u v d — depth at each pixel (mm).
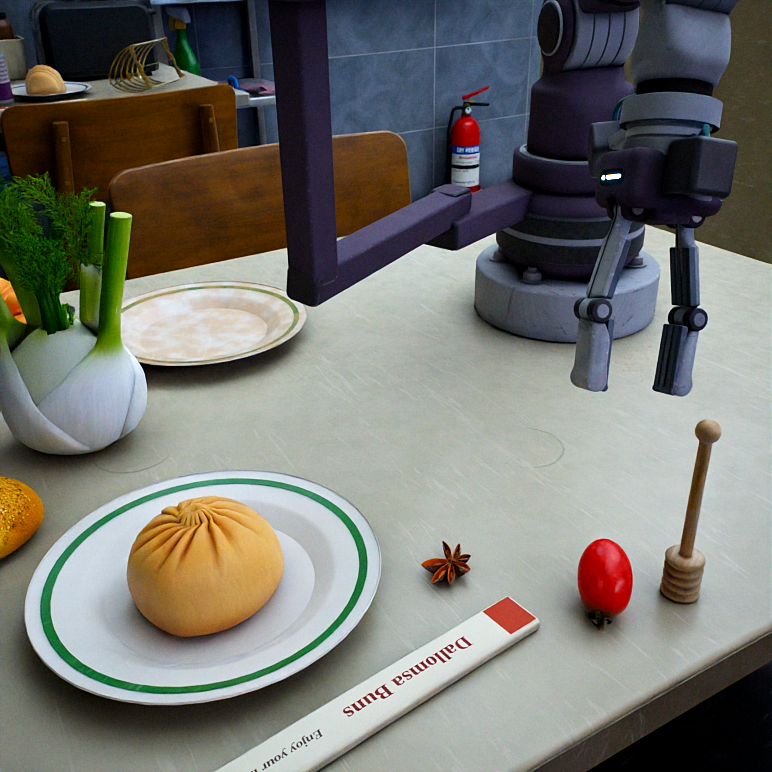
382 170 1304
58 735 401
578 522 534
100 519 518
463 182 3641
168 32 2955
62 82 1958
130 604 471
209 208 1189
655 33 408
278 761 377
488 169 3892
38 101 1926
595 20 685
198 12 2980
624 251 417
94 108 1580
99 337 577
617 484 569
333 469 591
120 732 401
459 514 543
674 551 468
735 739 728
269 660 418
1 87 1820
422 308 841
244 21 3072
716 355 737
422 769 380
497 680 423
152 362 707
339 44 3290
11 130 1542
